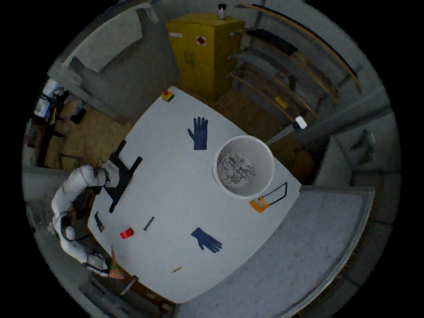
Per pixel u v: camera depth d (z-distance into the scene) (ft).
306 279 0.834
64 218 0.676
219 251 2.484
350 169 2.545
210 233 2.527
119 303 1.744
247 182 2.557
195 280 2.417
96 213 2.380
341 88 1.428
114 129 5.300
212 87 4.202
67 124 5.441
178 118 2.697
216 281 2.416
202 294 2.310
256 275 1.778
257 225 2.538
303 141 4.925
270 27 1.390
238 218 2.551
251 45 2.447
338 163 2.556
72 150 5.239
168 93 2.564
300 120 1.084
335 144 2.598
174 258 2.470
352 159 2.280
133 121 5.134
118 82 2.809
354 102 1.278
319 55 1.198
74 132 5.346
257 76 3.791
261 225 2.538
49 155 5.239
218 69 3.336
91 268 0.844
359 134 1.503
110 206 2.448
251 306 1.068
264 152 1.897
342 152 2.584
